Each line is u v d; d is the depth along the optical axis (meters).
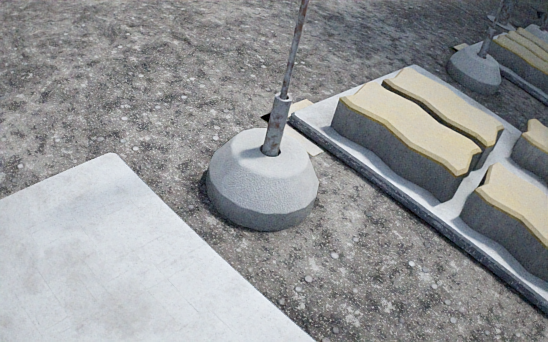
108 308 0.401
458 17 1.606
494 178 0.664
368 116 0.730
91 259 0.438
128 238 0.470
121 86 0.789
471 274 0.613
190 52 0.932
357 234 0.632
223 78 0.876
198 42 0.973
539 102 1.175
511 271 0.603
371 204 0.686
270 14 1.178
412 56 1.170
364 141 0.755
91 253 0.443
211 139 0.726
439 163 0.675
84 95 0.747
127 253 0.455
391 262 0.604
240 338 0.410
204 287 0.445
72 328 0.374
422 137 0.706
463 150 0.705
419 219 0.682
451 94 0.855
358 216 0.661
